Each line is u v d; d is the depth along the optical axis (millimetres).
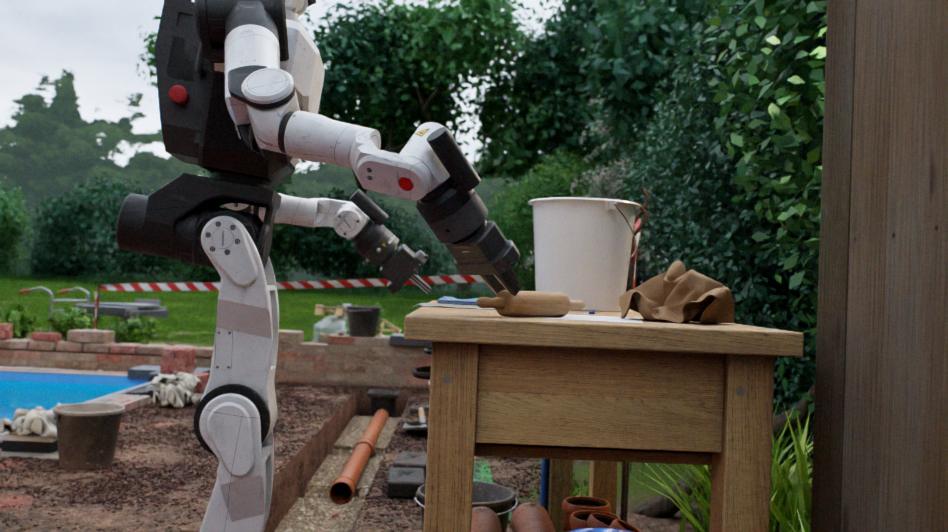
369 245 2025
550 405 1293
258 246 1683
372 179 1252
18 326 8126
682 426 1296
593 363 1296
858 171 1216
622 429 1294
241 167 1651
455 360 1278
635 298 1532
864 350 1178
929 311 1017
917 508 1033
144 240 1666
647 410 1296
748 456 1282
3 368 7269
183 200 1658
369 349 7589
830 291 1287
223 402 1632
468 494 1272
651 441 1295
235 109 1358
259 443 1637
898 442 1078
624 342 1253
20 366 7527
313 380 7572
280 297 25401
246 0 1485
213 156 1640
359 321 7623
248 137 1368
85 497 3448
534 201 2126
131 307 8871
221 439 1621
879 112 1169
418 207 1291
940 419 987
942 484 978
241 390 1659
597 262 2040
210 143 1630
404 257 2058
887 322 1115
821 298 1318
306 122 1286
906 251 1080
